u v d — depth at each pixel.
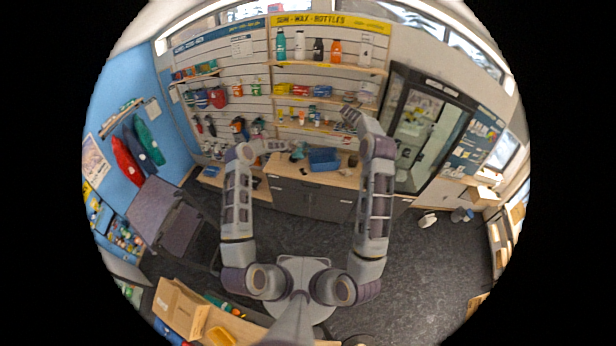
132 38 0.397
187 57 1.049
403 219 1.855
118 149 0.708
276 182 1.459
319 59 0.863
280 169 1.374
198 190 2.146
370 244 0.366
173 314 0.344
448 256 1.305
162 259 1.223
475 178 1.263
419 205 1.922
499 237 0.889
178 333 0.246
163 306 0.352
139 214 0.706
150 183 0.941
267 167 1.389
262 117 1.469
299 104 1.291
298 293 0.486
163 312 0.316
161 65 1.119
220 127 1.692
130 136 0.848
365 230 0.385
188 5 0.538
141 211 0.730
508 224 0.650
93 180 0.461
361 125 0.540
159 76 1.221
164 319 0.276
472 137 0.953
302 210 1.761
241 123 1.484
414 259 1.414
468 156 1.110
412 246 1.549
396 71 0.746
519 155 0.670
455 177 1.206
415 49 0.717
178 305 0.412
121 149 0.758
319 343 0.468
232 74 1.175
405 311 0.936
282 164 1.419
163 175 1.768
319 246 1.658
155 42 0.852
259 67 1.100
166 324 0.275
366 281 0.344
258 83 1.176
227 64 1.104
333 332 0.898
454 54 0.582
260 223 1.848
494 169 1.187
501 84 0.487
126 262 0.728
